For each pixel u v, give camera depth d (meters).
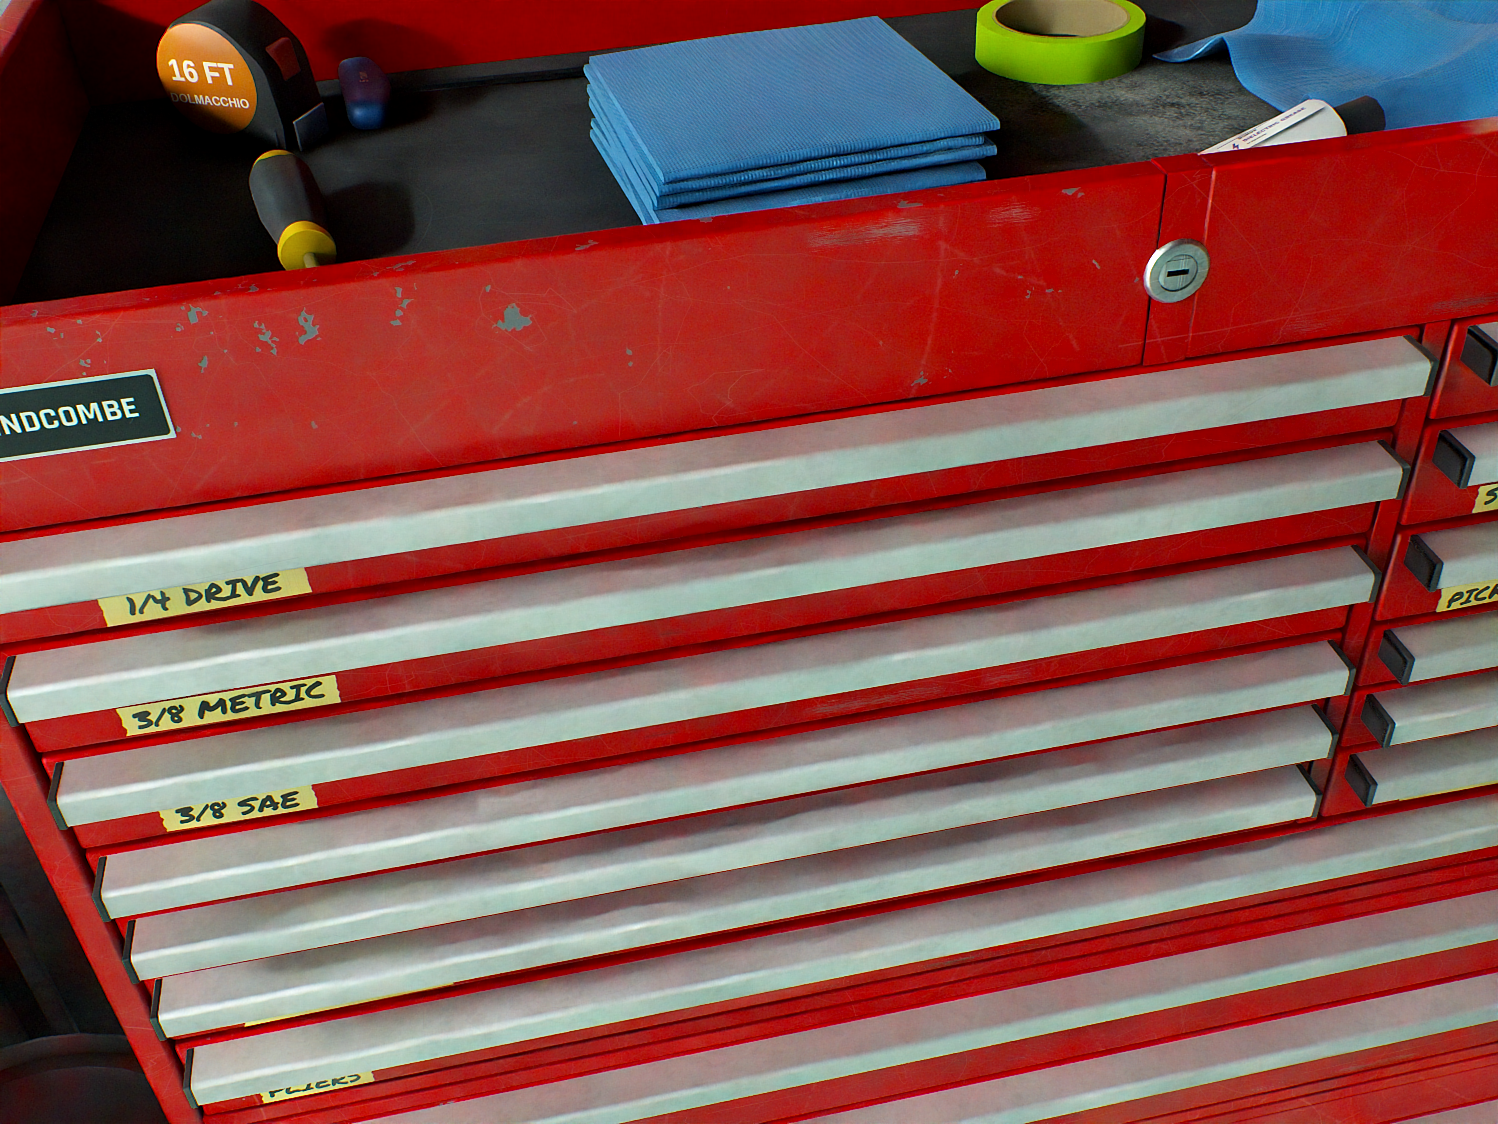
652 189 0.694
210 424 0.569
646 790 0.704
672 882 0.775
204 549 0.574
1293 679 0.747
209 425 0.569
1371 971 0.963
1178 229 0.606
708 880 0.775
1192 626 0.708
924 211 0.577
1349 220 0.620
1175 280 0.618
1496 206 0.630
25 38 0.802
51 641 0.614
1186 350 0.643
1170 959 0.905
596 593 0.628
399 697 0.669
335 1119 0.835
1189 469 0.682
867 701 0.727
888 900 0.821
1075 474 0.670
